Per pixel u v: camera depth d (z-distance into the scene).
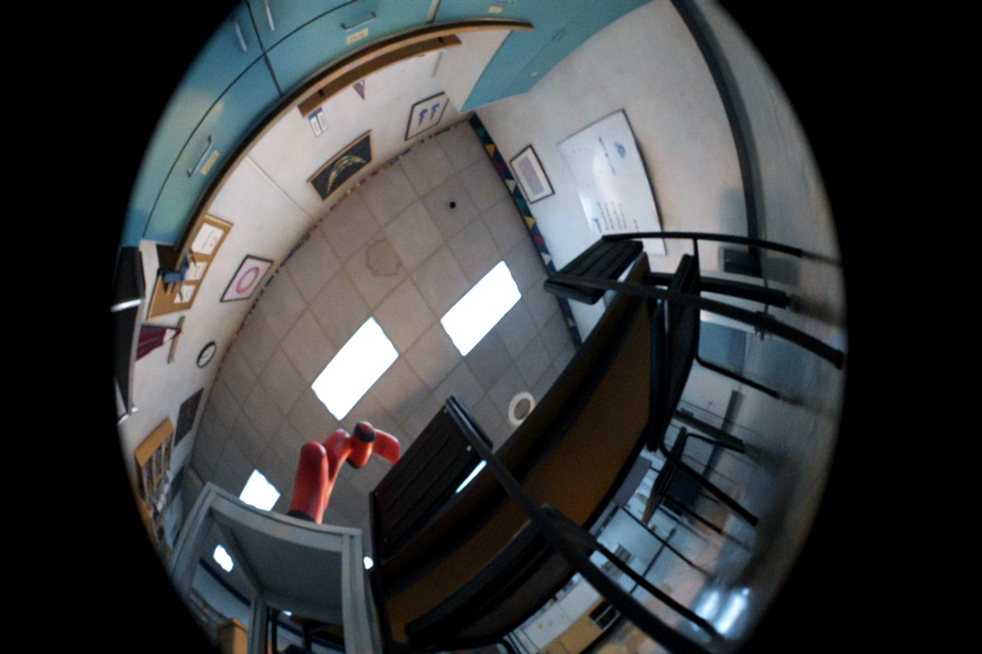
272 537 0.185
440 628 0.228
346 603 0.167
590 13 0.422
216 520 0.115
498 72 0.982
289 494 2.127
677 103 0.610
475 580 0.270
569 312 3.535
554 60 1.013
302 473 0.467
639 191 1.402
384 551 0.376
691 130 0.654
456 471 0.428
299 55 0.165
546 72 1.203
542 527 0.229
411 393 2.802
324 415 2.325
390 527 0.413
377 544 0.378
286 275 1.883
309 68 0.230
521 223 3.086
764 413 0.285
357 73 0.602
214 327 1.033
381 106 1.173
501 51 0.749
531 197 2.629
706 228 0.991
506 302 3.193
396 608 0.521
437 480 0.438
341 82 0.581
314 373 2.213
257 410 1.844
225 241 0.712
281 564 0.217
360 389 2.510
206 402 1.322
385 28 0.277
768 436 0.198
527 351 3.490
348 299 2.290
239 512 0.164
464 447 0.457
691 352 0.529
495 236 2.950
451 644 0.254
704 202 0.895
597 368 0.661
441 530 0.533
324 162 1.236
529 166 2.292
